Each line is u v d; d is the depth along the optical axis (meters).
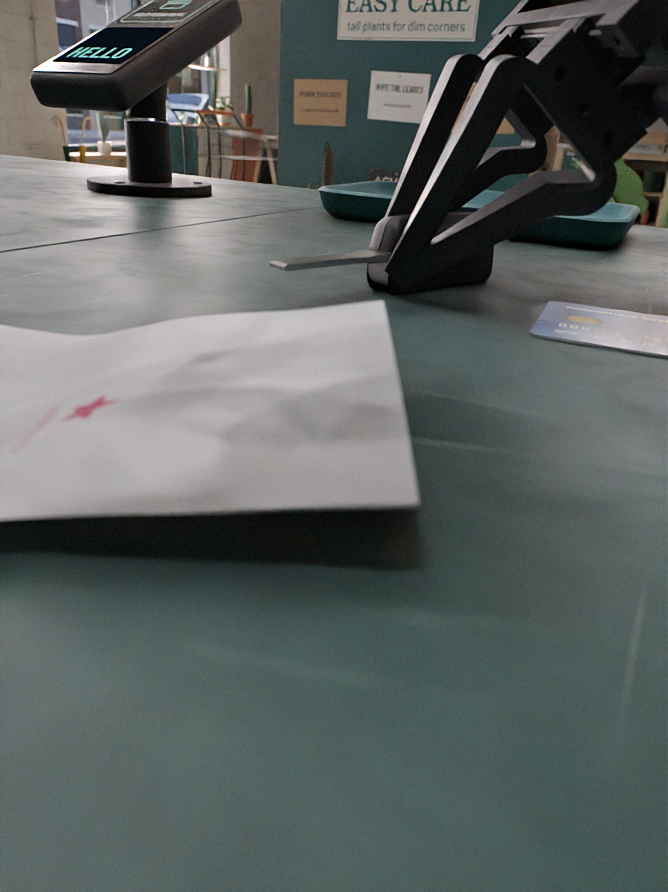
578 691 0.079
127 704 0.073
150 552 0.098
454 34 2.215
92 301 0.223
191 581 0.093
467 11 2.174
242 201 0.512
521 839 0.062
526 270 0.322
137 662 0.079
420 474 0.126
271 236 0.368
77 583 0.091
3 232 0.330
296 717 0.073
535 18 0.245
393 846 0.060
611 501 0.121
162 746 0.068
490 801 0.065
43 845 0.059
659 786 0.068
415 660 0.082
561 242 0.399
